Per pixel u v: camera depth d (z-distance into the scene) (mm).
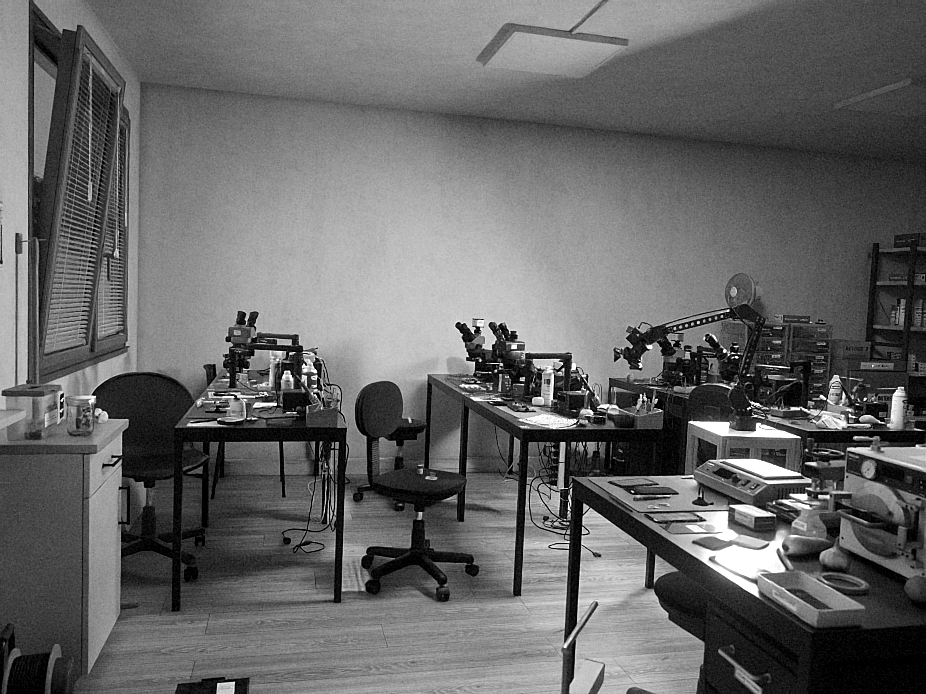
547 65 4045
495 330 4106
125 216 4353
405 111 5236
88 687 2355
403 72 4392
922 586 1408
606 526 4302
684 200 5786
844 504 1651
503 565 3597
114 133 3561
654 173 5711
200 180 4956
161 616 2883
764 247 5981
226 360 3700
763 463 2275
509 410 3683
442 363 5436
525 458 3191
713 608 1631
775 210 5979
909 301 5782
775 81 4261
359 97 4991
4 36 2527
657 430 3326
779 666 1411
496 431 5572
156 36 3943
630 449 5303
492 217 5440
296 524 4094
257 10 3516
